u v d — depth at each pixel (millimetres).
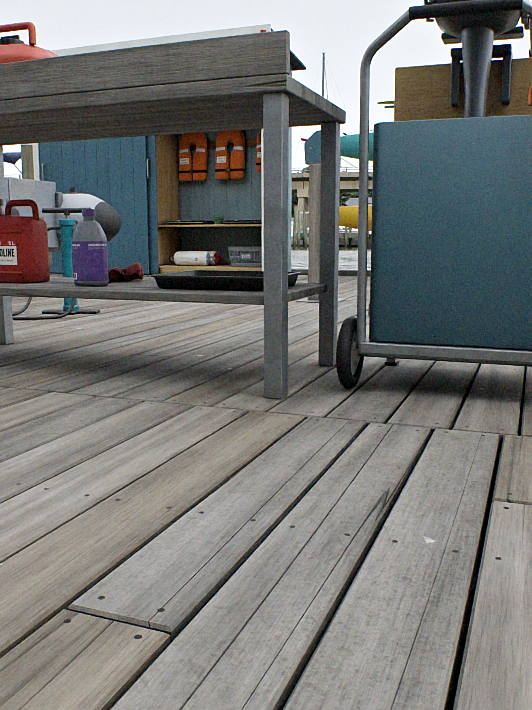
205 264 7217
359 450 1392
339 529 1018
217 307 4112
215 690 655
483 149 1682
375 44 1689
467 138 1691
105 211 4941
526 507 1096
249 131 7270
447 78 2096
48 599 818
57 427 1561
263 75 1689
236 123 2171
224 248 7586
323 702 637
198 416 1651
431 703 634
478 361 1809
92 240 2112
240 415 1674
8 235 2274
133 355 2508
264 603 813
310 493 1161
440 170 1726
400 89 2150
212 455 1359
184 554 937
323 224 2202
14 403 1790
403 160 1754
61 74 1884
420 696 644
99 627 761
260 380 2078
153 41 6484
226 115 2024
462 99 2091
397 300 1818
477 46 1840
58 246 5074
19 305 4272
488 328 1747
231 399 1821
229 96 1743
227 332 3070
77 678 671
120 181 7088
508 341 1735
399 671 682
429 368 2284
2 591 835
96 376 2118
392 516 1064
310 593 835
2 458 1343
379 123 1762
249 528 1020
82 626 763
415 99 2139
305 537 992
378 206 1796
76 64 1863
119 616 784
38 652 713
